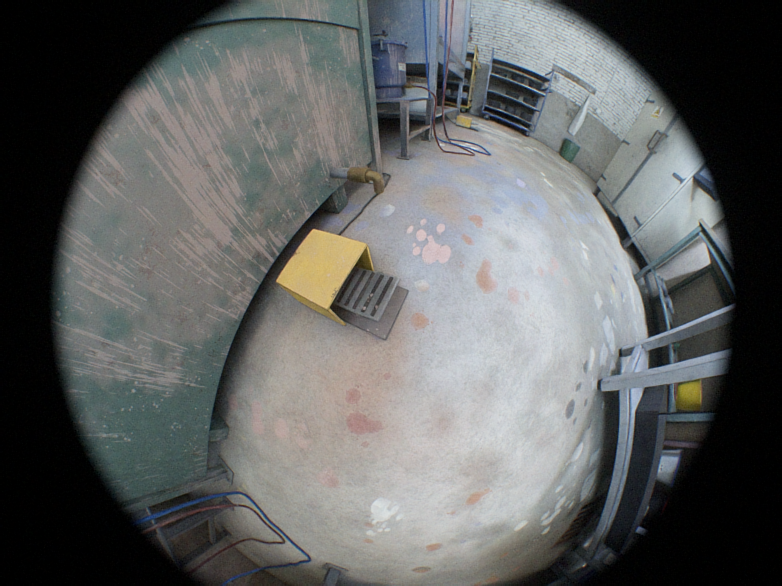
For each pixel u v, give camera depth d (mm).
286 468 253
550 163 917
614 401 210
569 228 517
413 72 718
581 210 609
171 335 121
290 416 313
